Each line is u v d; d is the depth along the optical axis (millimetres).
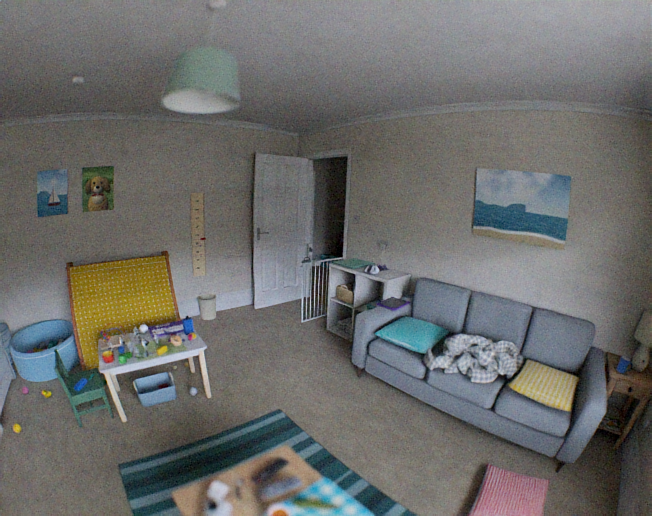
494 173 2008
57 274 2102
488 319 1927
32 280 1892
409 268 2809
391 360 1950
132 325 2114
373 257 3141
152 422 1520
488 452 1392
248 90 2122
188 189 3000
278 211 3629
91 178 2181
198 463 1281
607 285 1433
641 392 956
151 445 1323
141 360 1515
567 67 997
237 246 3584
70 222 2135
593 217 1480
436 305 2258
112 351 1521
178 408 1721
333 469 1364
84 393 1285
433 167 2465
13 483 558
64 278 2165
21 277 1792
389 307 2306
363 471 1355
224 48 1344
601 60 771
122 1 671
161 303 2343
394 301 2444
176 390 1914
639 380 984
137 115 2361
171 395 1780
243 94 2214
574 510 752
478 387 1488
